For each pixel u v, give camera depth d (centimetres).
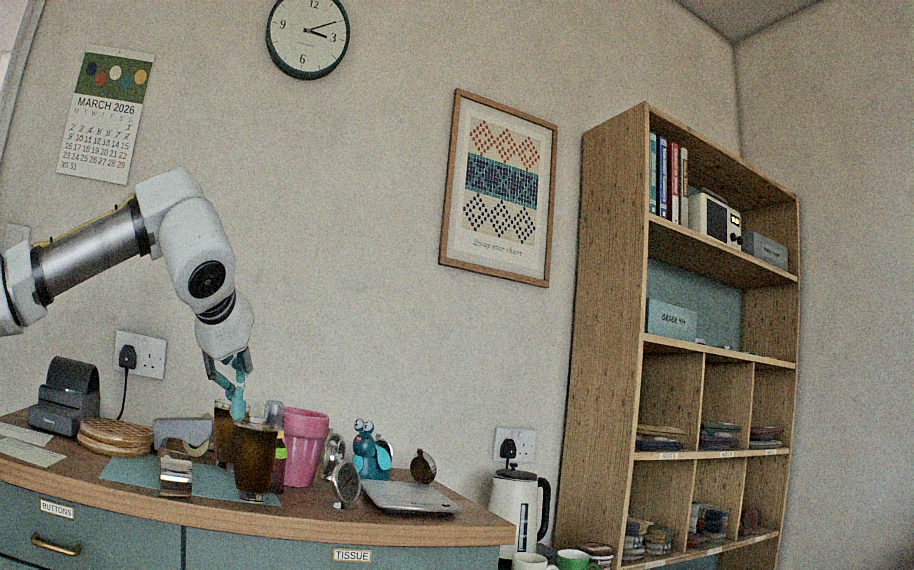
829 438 167.1
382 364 151.3
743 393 175.2
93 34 119.4
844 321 167.7
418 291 157.0
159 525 76.3
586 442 161.3
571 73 185.4
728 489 174.1
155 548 75.6
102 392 118.5
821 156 182.8
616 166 163.9
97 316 119.1
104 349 119.5
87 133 118.5
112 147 121.7
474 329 163.6
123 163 123.1
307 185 145.2
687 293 199.2
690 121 211.7
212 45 134.9
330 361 145.3
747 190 194.9
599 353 161.7
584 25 190.0
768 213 204.7
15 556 63.4
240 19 138.5
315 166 146.4
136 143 125.3
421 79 161.0
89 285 118.5
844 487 156.3
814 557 162.1
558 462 173.6
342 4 151.6
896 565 126.5
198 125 132.9
